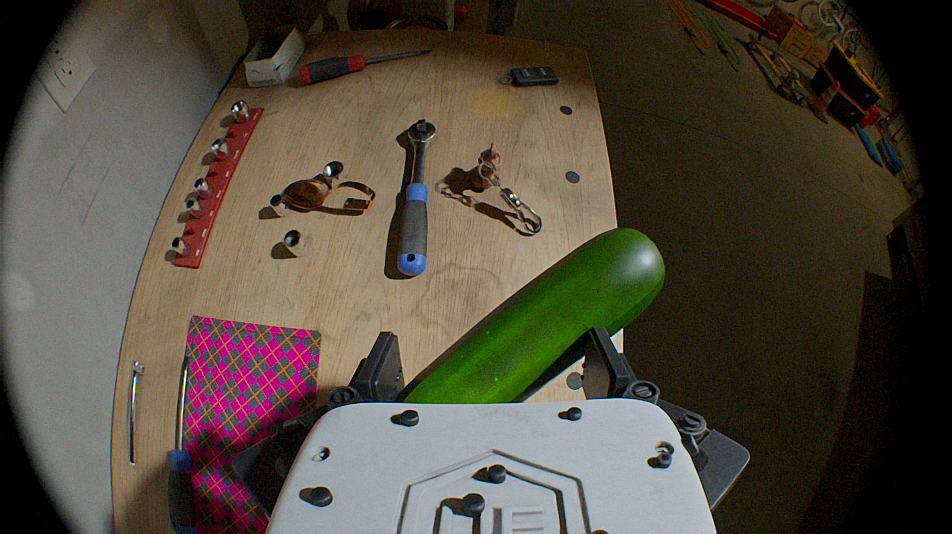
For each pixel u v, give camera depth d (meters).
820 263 1.447
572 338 0.157
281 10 0.596
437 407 0.096
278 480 0.092
